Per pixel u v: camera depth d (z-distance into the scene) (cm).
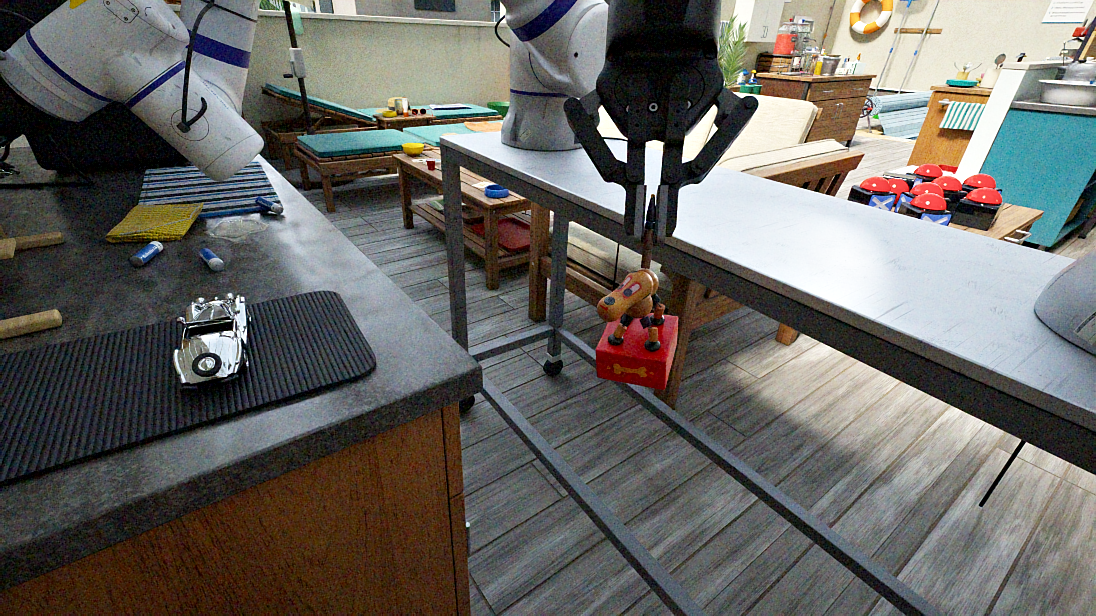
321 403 40.1
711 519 126.4
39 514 30.7
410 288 230.2
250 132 76.1
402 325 50.9
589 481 135.6
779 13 715.4
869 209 79.0
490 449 144.4
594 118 34.4
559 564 114.3
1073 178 262.6
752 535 122.9
